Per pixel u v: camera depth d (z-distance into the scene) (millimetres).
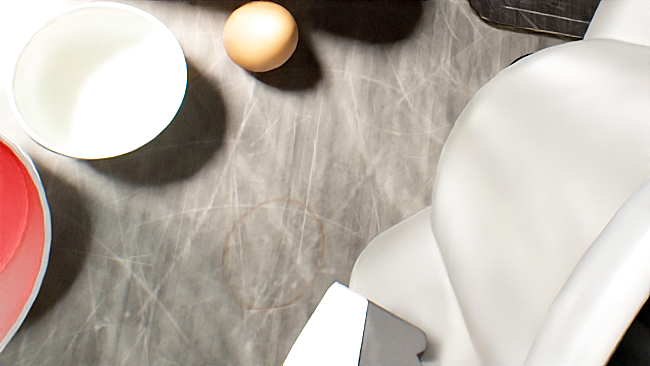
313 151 399
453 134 123
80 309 314
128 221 333
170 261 341
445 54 473
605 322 58
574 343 58
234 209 365
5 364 294
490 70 496
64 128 316
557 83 105
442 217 111
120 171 335
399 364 73
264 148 382
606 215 70
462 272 95
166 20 362
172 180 349
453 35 481
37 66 313
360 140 420
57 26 313
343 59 423
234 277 359
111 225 328
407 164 438
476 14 498
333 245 396
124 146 315
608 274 59
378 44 441
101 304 320
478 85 487
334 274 394
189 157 356
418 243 117
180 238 346
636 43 114
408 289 106
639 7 121
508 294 79
